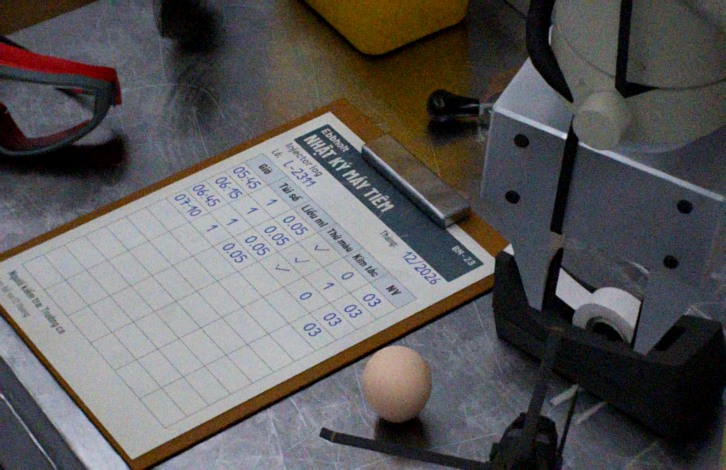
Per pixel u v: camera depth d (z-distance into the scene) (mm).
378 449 1186
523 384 1358
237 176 1507
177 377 1361
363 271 1433
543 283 891
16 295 1419
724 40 735
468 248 1448
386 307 1407
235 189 1496
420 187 1479
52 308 1410
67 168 1521
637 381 1309
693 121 763
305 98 1577
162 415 1337
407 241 1454
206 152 1532
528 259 884
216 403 1344
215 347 1381
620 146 786
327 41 1628
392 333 1389
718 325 1305
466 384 1359
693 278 809
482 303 1413
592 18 740
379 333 1390
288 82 1591
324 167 1513
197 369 1366
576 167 799
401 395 1297
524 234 872
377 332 1389
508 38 1628
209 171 1511
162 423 1332
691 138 770
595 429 1329
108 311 1407
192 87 1588
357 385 1359
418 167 1494
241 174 1508
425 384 1305
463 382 1360
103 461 1314
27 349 1387
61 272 1435
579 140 790
